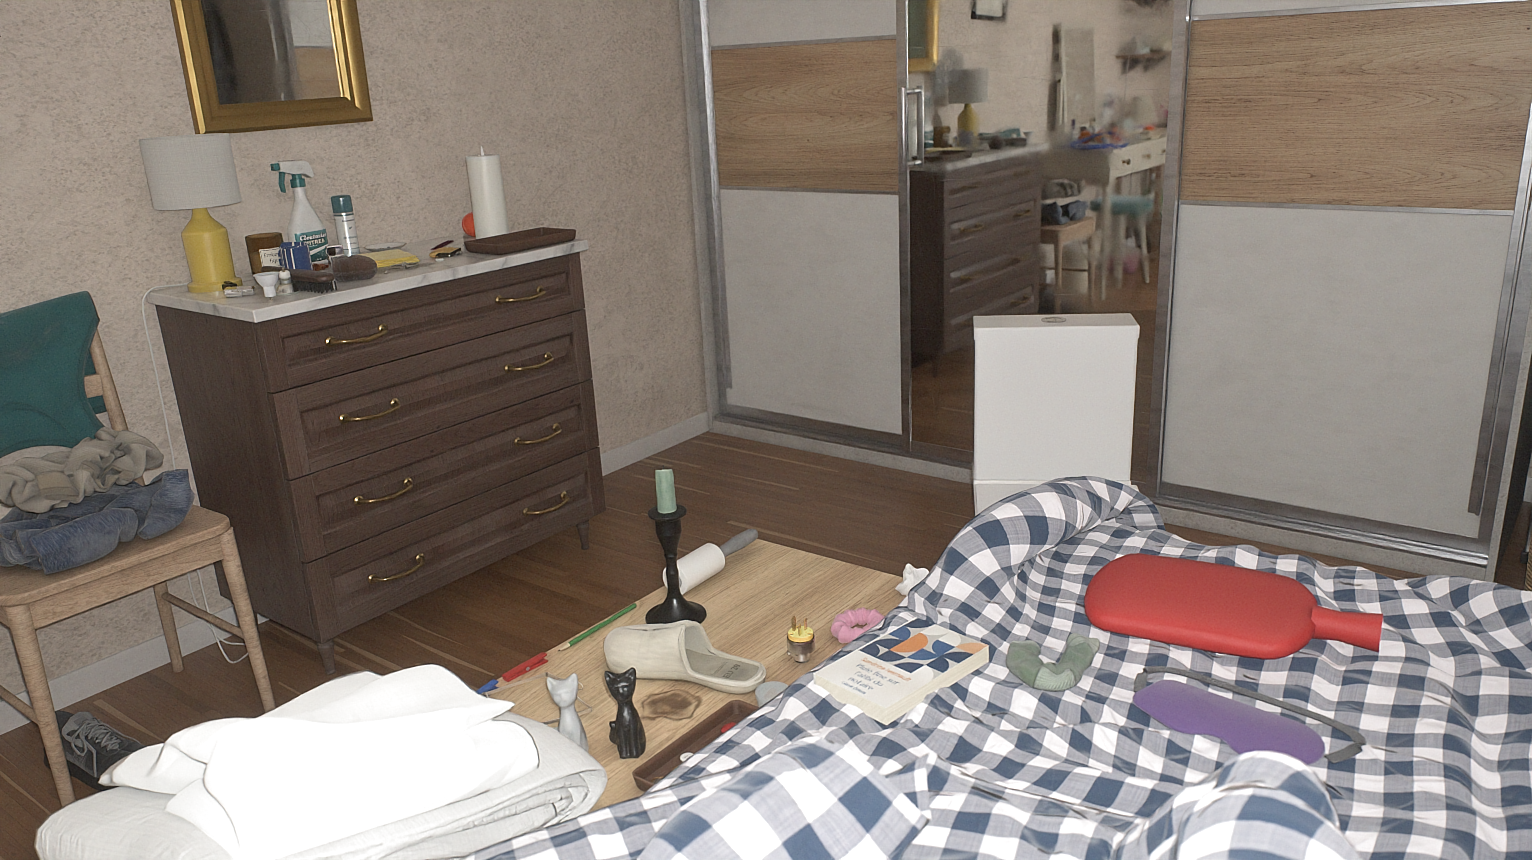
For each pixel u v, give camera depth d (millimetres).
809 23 3405
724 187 3778
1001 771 1121
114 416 2379
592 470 3037
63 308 2293
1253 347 2878
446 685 1237
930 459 3521
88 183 2359
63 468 2083
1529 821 1012
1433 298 2602
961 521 3187
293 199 2719
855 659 1304
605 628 1734
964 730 1179
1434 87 2487
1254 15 2661
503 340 2729
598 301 3567
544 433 2882
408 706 1179
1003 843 946
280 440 2319
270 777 997
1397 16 2491
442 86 2997
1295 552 2888
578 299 2901
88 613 2493
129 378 2484
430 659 2593
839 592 1809
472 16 3037
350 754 1072
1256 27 2668
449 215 3077
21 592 1948
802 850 829
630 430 3775
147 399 2522
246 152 2611
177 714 2422
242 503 2504
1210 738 1156
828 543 3091
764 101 3584
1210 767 1122
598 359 3607
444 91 3004
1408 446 2722
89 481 2037
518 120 3211
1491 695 1205
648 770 1359
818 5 3368
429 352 2566
